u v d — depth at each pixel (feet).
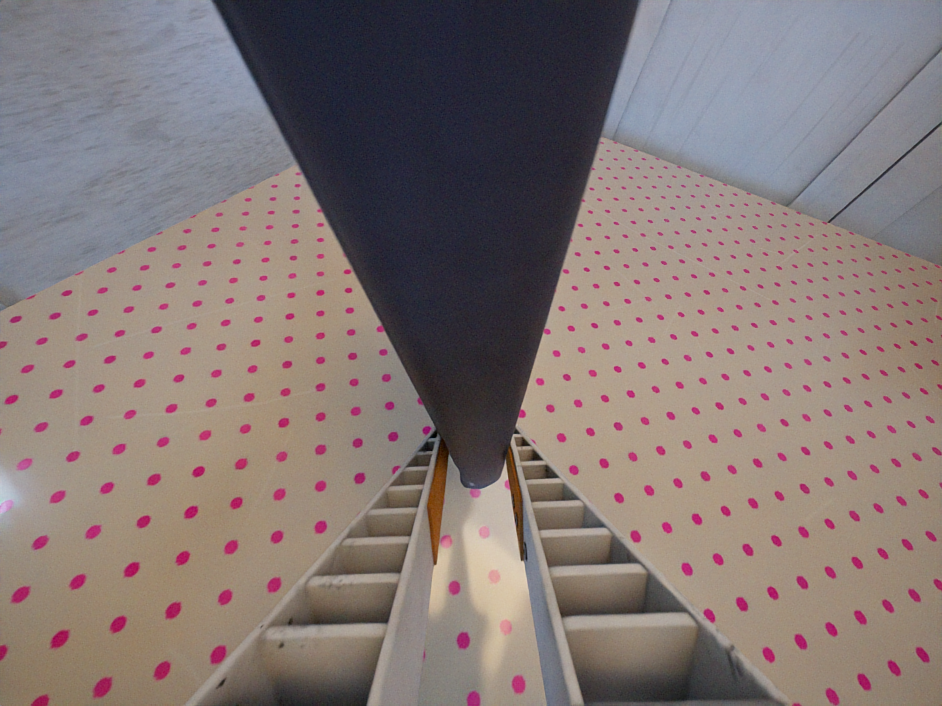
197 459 0.829
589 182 1.740
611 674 0.196
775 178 2.036
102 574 0.692
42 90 1.425
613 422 1.006
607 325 1.215
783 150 1.937
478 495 0.854
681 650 0.190
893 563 0.873
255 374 0.966
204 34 1.762
